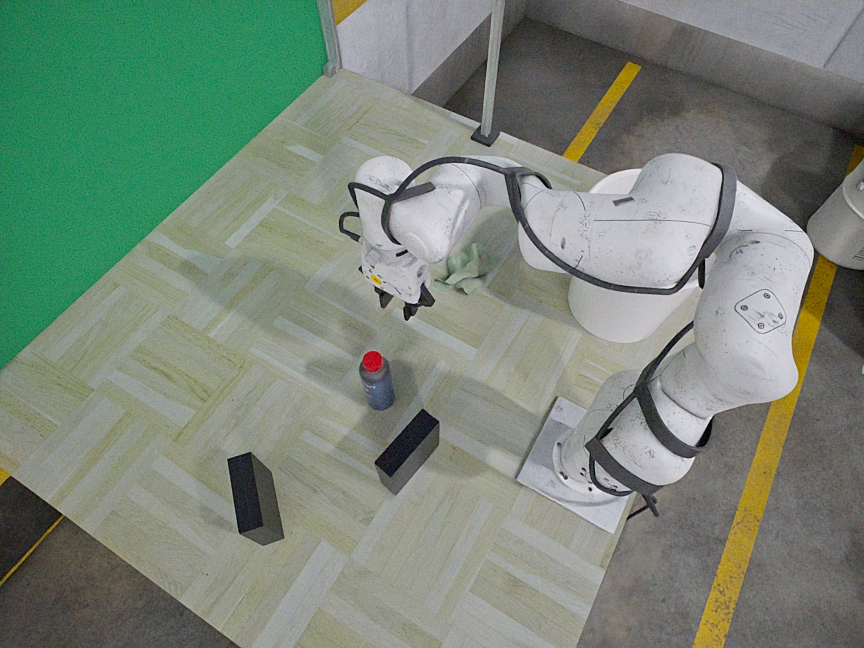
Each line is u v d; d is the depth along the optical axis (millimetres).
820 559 1669
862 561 1669
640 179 536
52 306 1143
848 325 2084
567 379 1118
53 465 1012
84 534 1664
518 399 1094
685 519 1720
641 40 2798
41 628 1540
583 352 1150
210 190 1353
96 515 970
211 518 971
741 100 2720
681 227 481
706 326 503
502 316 1189
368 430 1057
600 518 973
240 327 1164
